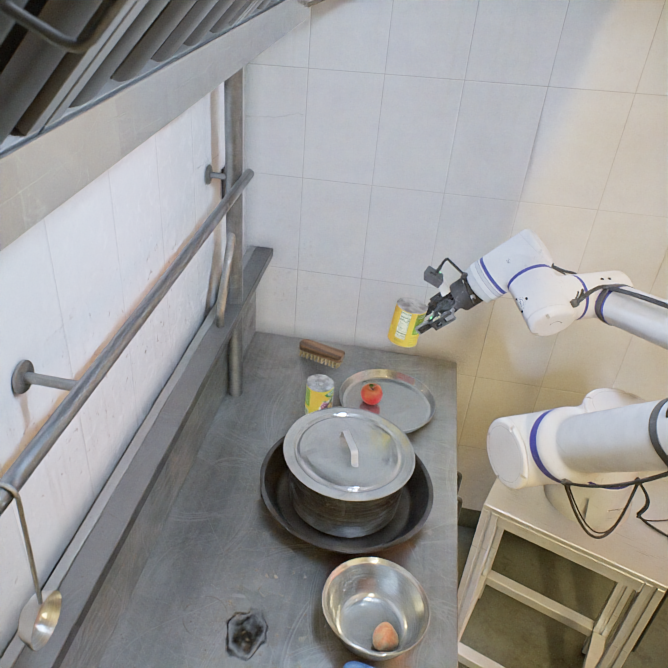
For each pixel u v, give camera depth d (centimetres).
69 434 104.4
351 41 163.4
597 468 121.3
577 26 150.3
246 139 183.5
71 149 53.5
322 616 130.1
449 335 201.9
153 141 120.0
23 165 47.3
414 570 139.7
